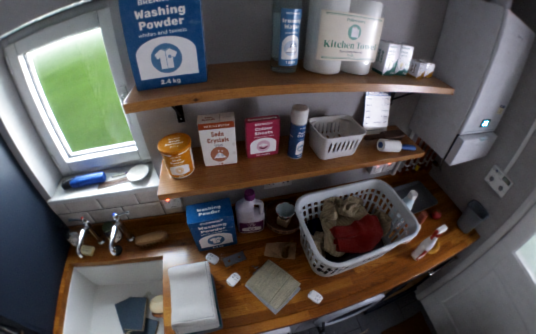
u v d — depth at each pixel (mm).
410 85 630
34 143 738
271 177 759
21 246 604
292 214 1073
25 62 563
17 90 604
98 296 1009
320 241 918
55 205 856
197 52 499
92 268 941
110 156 939
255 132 761
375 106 926
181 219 1119
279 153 856
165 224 1117
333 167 804
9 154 606
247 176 760
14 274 520
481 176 1023
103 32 606
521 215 750
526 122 690
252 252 1027
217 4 562
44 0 375
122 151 949
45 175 806
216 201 950
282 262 991
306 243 925
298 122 730
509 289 776
